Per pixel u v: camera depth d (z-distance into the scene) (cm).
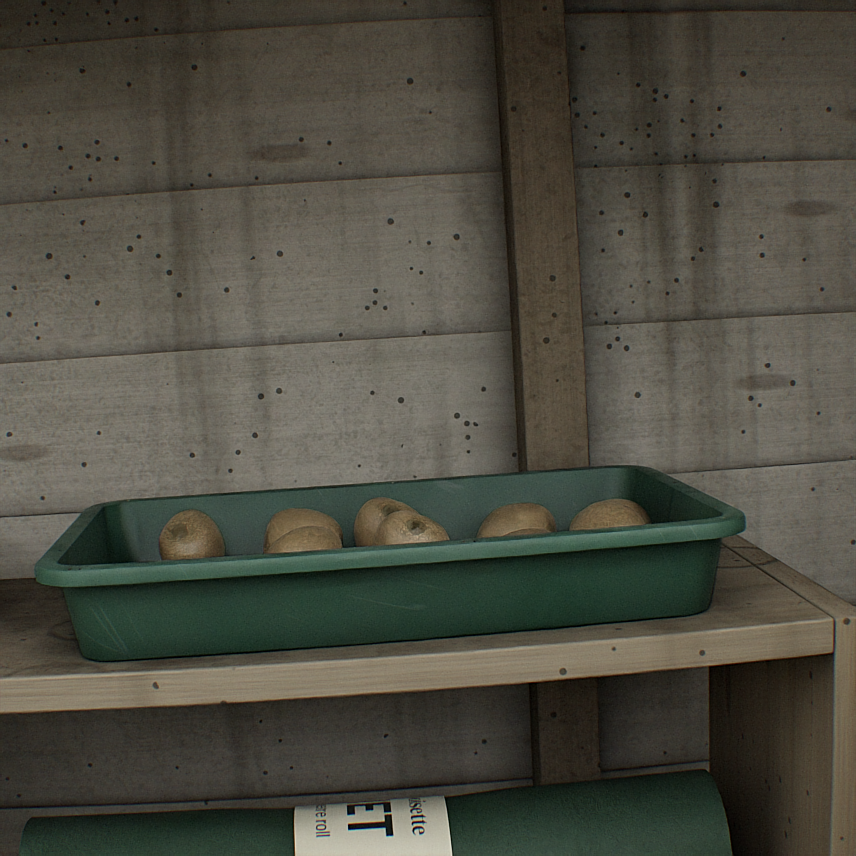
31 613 81.4
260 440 97.8
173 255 96.1
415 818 77.7
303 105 95.5
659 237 97.9
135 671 67.5
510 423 98.7
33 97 94.3
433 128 96.3
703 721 102.0
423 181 96.3
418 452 98.7
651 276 98.3
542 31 91.3
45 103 94.4
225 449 97.8
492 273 97.6
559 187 92.4
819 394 99.8
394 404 98.0
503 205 96.9
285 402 97.6
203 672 67.5
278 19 95.0
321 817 78.0
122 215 95.4
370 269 97.0
